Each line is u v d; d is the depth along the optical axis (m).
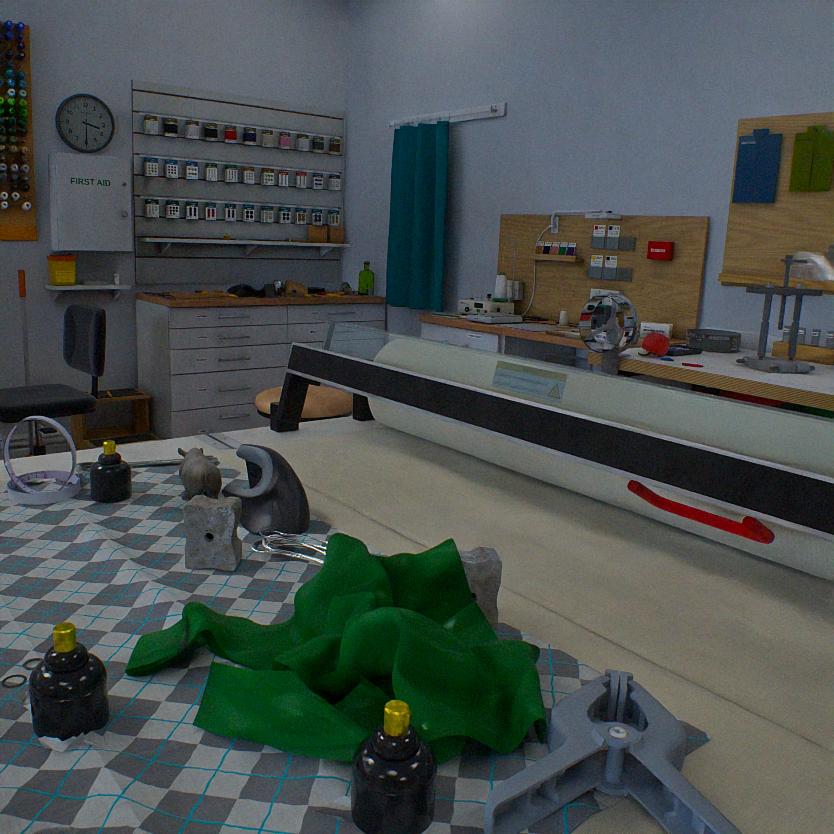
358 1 4.465
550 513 0.914
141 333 4.066
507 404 0.853
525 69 3.536
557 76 3.396
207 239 4.185
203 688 0.527
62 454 1.067
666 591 0.715
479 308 3.498
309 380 1.213
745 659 0.597
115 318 4.064
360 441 1.201
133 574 0.685
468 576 0.612
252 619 0.629
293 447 1.150
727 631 0.641
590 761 0.456
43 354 3.873
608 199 3.259
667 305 3.047
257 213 4.429
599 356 2.491
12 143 3.536
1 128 3.489
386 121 4.378
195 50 4.038
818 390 1.983
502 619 0.649
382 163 4.447
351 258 4.788
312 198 4.630
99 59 3.754
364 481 1.004
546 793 0.419
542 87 3.470
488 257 3.856
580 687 0.498
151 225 4.067
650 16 3.001
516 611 0.665
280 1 4.271
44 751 0.453
